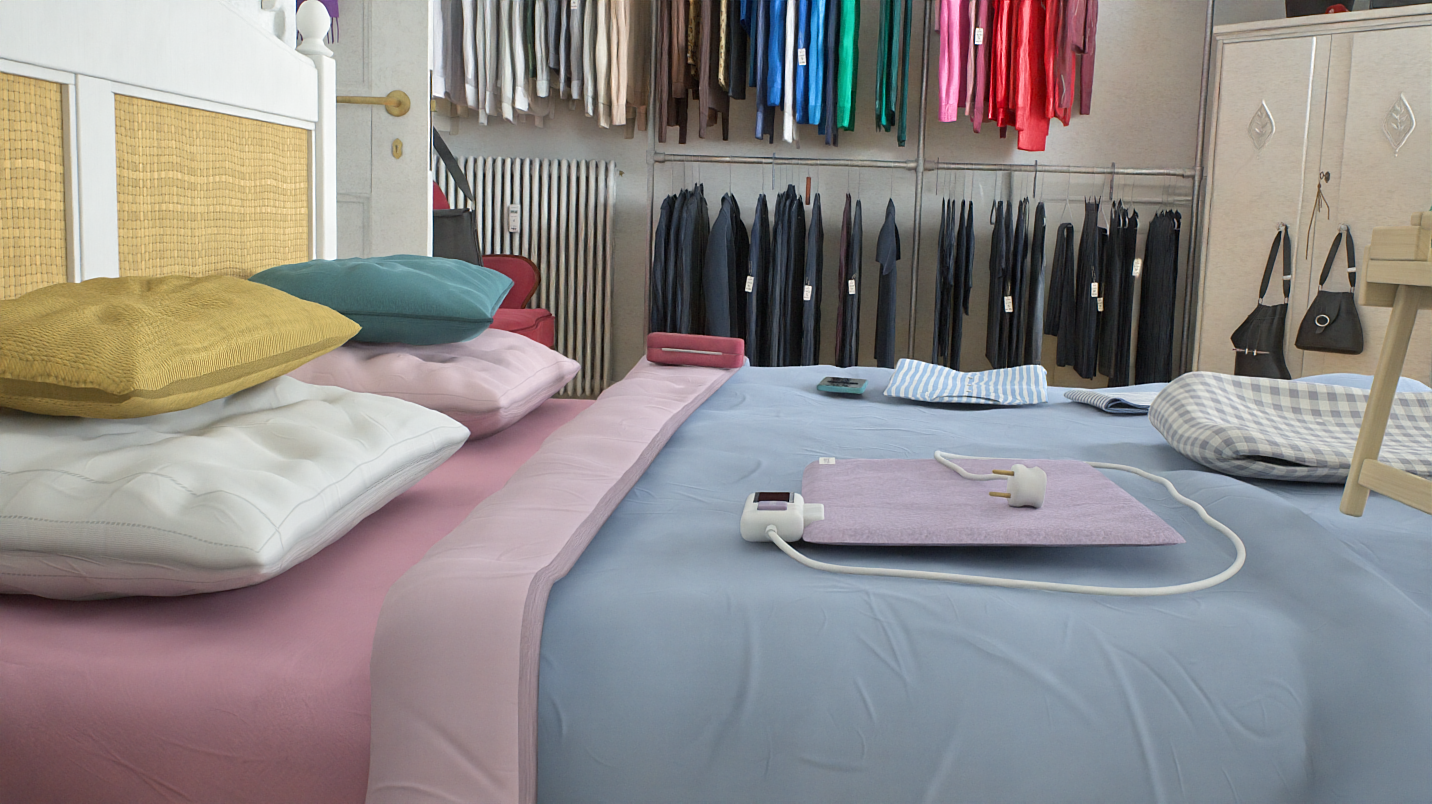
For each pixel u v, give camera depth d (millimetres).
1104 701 873
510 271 5355
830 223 5621
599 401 1841
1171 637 914
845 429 1718
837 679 877
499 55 5089
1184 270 5523
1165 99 5473
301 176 2434
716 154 5614
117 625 1071
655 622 928
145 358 1153
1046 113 5040
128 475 1089
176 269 1969
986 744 857
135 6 1789
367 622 1102
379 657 882
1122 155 5512
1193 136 5484
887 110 5164
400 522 1450
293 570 1251
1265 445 1477
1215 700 869
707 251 5105
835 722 864
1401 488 1155
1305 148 4667
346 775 949
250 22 2166
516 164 5534
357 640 1054
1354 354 4510
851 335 5074
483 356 2074
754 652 897
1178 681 881
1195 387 1694
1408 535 1243
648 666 899
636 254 5688
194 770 956
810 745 861
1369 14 4463
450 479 1696
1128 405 2031
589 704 891
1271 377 4680
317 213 2484
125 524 1045
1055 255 5293
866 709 867
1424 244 1143
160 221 1915
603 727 883
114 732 959
